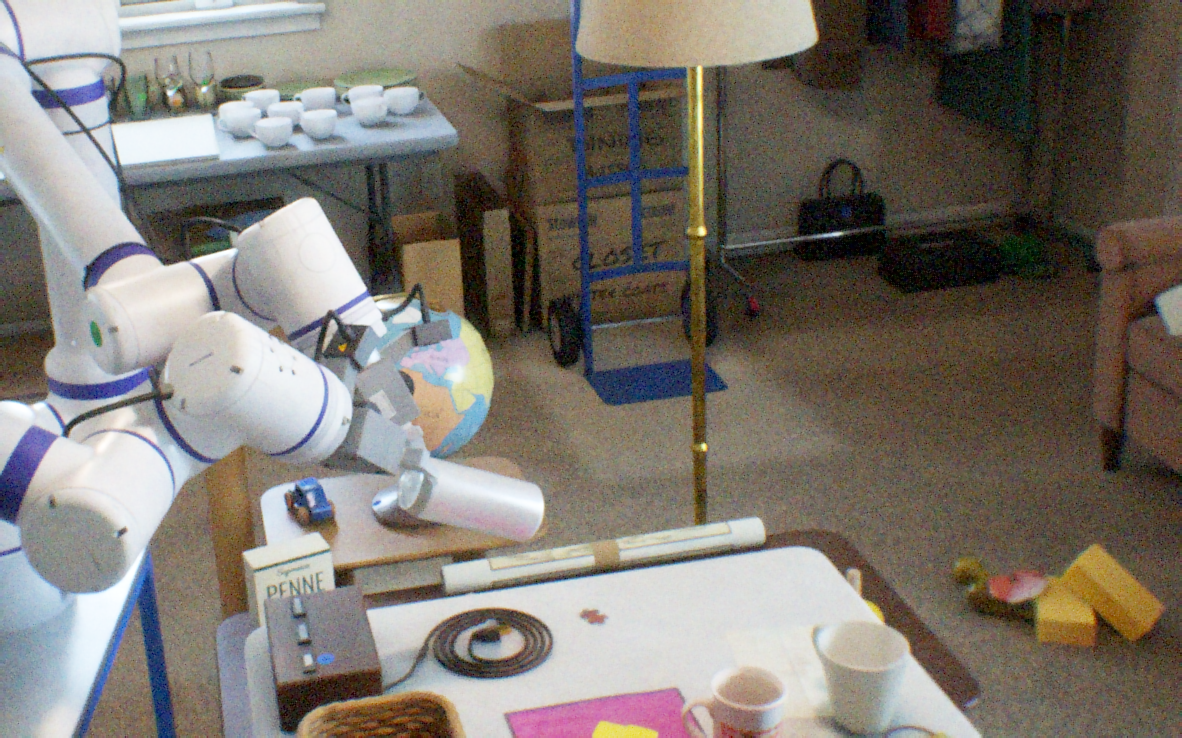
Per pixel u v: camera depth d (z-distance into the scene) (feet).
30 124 6.078
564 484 12.640
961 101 16.691
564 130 15.234
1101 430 12.105
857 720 5.371
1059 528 11.393
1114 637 10.047
